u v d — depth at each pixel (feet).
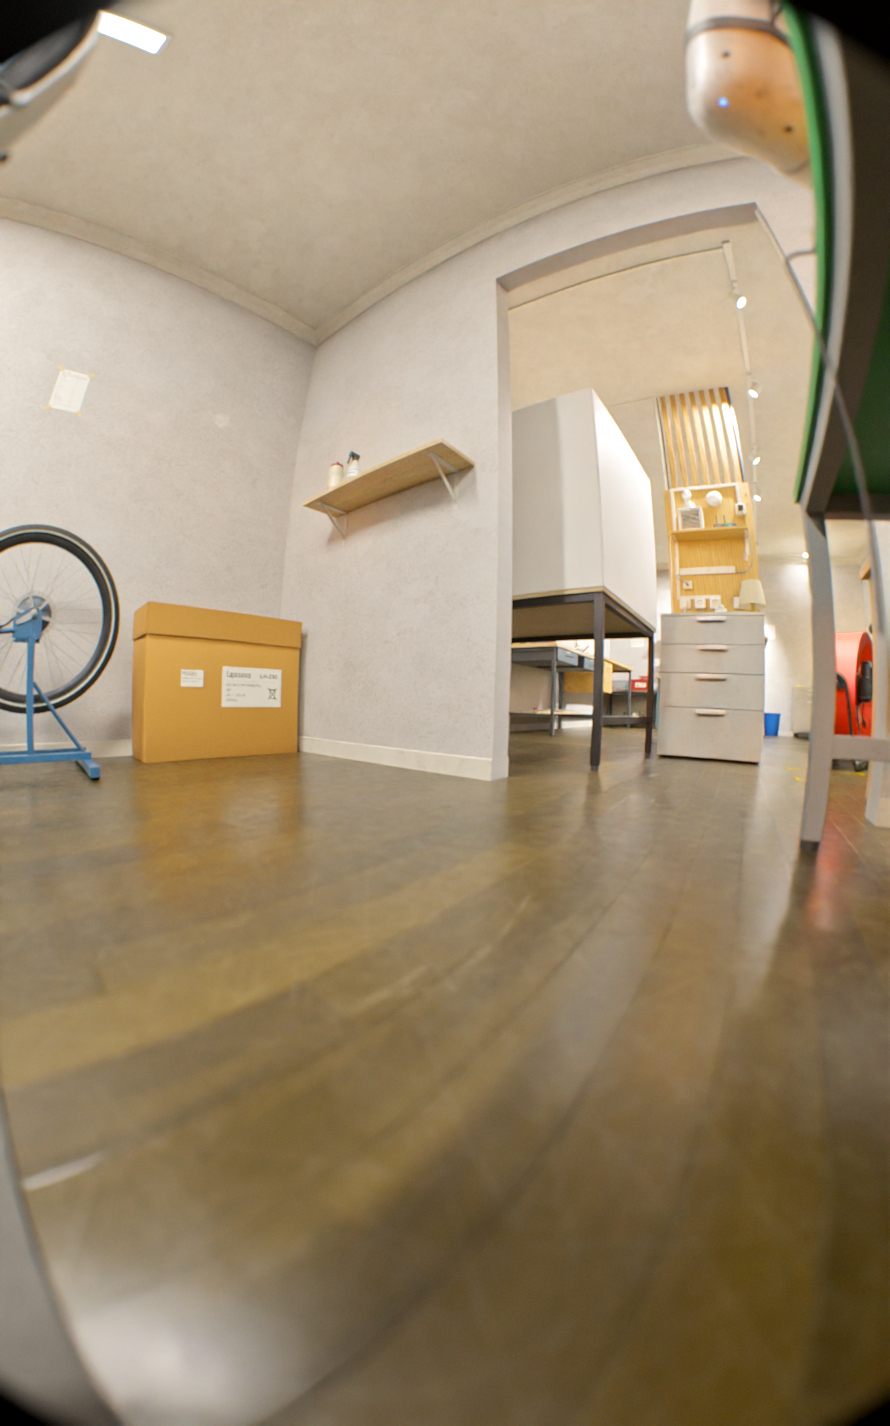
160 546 5.376
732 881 1.826
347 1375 0.164
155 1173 0.420
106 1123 0.482
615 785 4.542
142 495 4.994
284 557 7.187
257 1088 0.694
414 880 1.954
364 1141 0.601
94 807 2.606
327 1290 0.294
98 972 0.937
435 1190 0.501
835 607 15.358
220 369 5.471
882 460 1.402
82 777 3.561
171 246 3.688
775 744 11.479
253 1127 0.588
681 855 2.257
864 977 0.895
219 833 2.410
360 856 2.236
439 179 3.292
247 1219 0.389
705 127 0.445
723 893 1.703
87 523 4.422
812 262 1.991
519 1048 0.887
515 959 1.302
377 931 1.462
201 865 1.891
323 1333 0.223
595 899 1.749
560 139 2.442
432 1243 0.395
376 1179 0.516
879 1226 0.209
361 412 5.959
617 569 5.830
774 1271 0.231
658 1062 0.788
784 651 17.103
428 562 5.187
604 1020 0.971
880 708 2.579
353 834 2.617
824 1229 0.262
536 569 5.967
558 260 3.856
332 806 3.301
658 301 5.261
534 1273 0.336
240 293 5.159
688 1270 0.288
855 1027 0.709
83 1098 0.514
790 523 13.028
